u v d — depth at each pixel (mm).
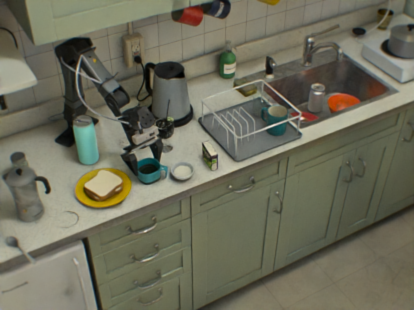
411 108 2495
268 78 2511
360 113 2332
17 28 1995
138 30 2255
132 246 2074
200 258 2343
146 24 2258
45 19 1688
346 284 2797
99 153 2134
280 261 2702
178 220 2121
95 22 1779
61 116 2284
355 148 2460
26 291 1889
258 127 2252
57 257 1870
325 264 2889
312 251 2808
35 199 1835
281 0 2545
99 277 2081
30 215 1853
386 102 2392
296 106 2669
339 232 2835
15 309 1913
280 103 2607
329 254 2938
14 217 1887
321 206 2611
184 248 2246
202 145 2080
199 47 2464
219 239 2347
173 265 2289
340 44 2751
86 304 2023
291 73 2550
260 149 2151
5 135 2203
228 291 2619
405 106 2398
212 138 2205
